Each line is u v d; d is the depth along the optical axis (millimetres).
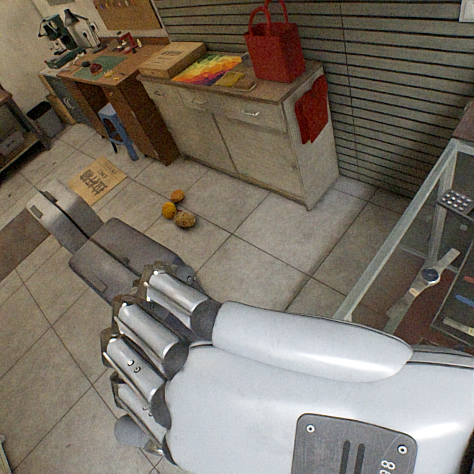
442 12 1175
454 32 1196
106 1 2646
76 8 3087
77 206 1890
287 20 1542
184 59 2120
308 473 120
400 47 1383
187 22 2157
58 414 1812
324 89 1699
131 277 1246
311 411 118
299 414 119
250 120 1861
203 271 2139
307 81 1685
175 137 2714
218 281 2060
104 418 1725
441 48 1269
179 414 135
